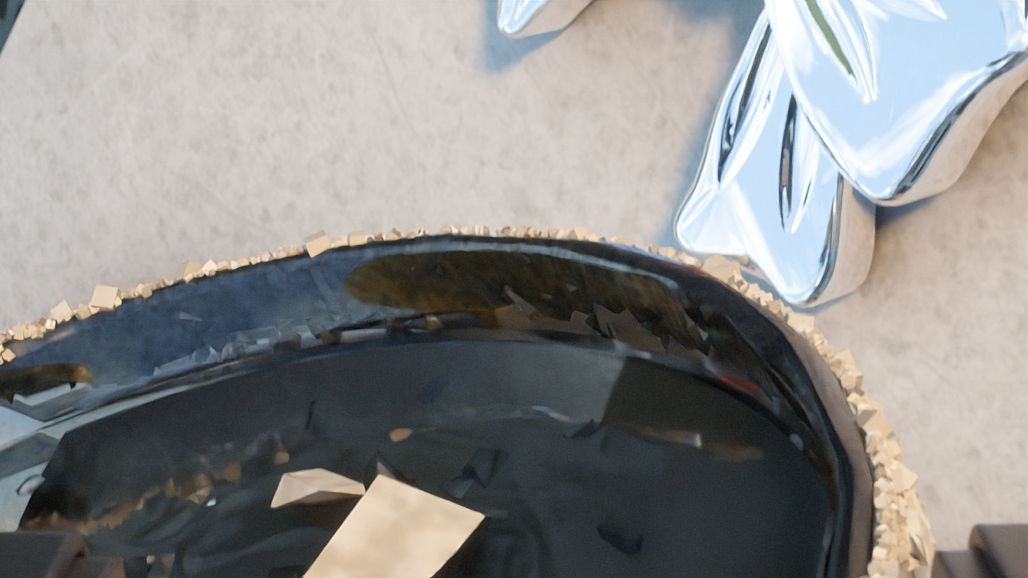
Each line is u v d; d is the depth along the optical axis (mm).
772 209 386
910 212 387
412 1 444
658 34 411
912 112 362
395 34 448
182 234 495
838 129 368
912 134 362
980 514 390
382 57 451
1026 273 376
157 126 493
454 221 448
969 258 382
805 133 382
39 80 513
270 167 475
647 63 414
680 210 396
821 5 372
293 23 464
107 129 503
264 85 472
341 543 172
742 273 410
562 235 189
